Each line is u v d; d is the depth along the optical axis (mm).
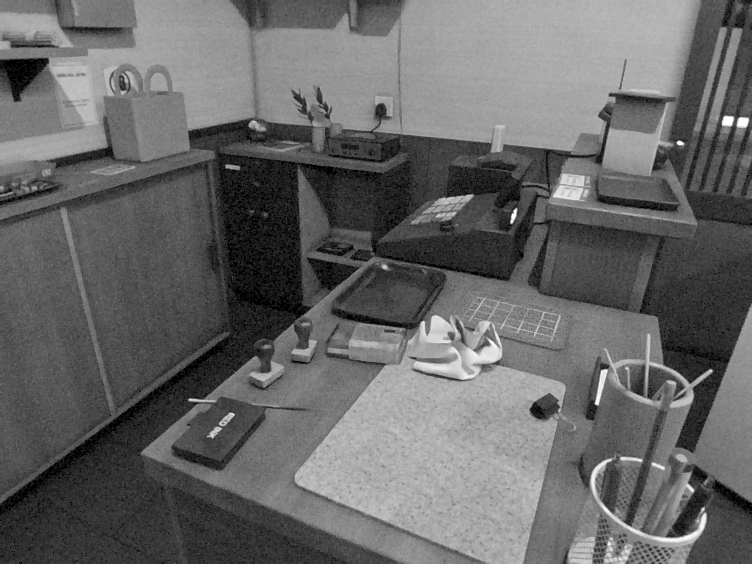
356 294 895
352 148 2221
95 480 1672
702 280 2078
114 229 1694
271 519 494
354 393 648
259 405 618
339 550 469
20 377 1467
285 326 2613
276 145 2444
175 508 595
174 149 1918
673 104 1915
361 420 596
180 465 531
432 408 618
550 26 1982
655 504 339
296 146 2449
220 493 513
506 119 2187
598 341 774
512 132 2198
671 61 1864
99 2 1665
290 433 580
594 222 823
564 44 1987
